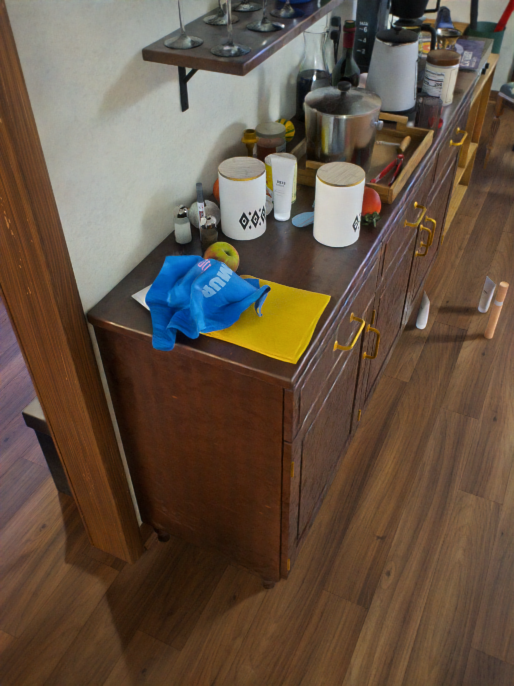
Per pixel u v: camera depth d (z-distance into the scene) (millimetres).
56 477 1878
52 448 1766
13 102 906
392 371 2302
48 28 945
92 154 1120
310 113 1503
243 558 1612
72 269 1134
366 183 1508
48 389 1345
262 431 1236
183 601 1680
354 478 1961
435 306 2573
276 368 1110
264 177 1339
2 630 1629
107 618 1649
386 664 1555
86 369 1269
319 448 1497
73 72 1019
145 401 1352
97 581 1724
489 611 1648
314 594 1689
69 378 1278
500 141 3676
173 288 1192
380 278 1577
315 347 1167
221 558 1769
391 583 1709
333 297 1255
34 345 1257
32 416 1687
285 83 1796
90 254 1198
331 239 1370
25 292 1155
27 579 1731
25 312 1197
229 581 1719
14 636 1618
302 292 1262
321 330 1184
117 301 1255
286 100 1837
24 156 957
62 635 1618
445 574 1725
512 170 3415
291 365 1115
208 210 1412
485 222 3034
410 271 2042
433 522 1844
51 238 1063
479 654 1569
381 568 1741
